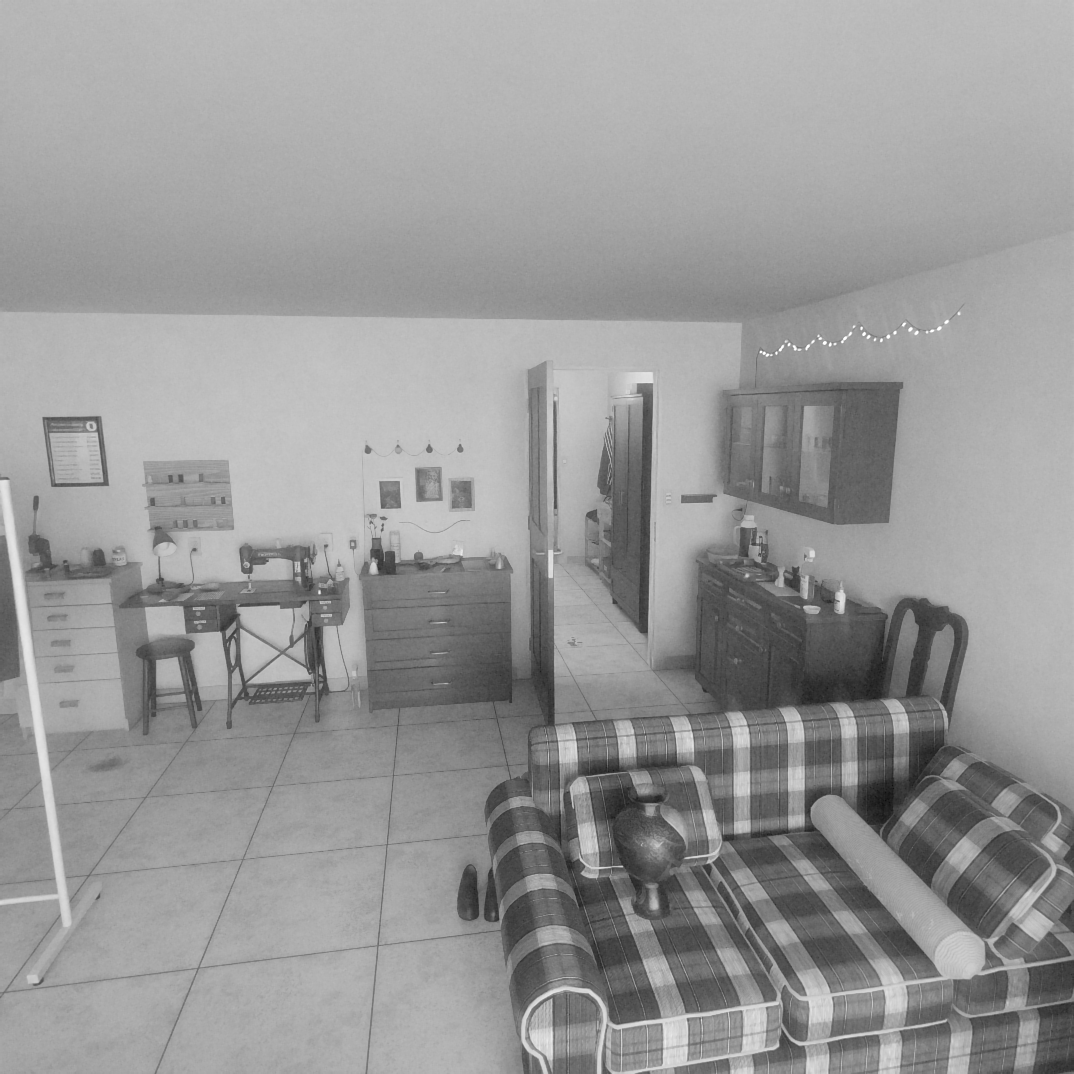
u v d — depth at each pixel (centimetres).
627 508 587.8
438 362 428.8
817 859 211.4
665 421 458.7
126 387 403.0
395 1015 210.0
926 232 223.9
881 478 311.7
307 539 434.5
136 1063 195.1
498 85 120.8
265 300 352.5
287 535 432.1
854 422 304.9
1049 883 168.0
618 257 257.9
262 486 424.6
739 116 134.2
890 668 306.9
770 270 283.9
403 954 233.6
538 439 399.3
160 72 115.4
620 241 233.4
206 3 96.0
